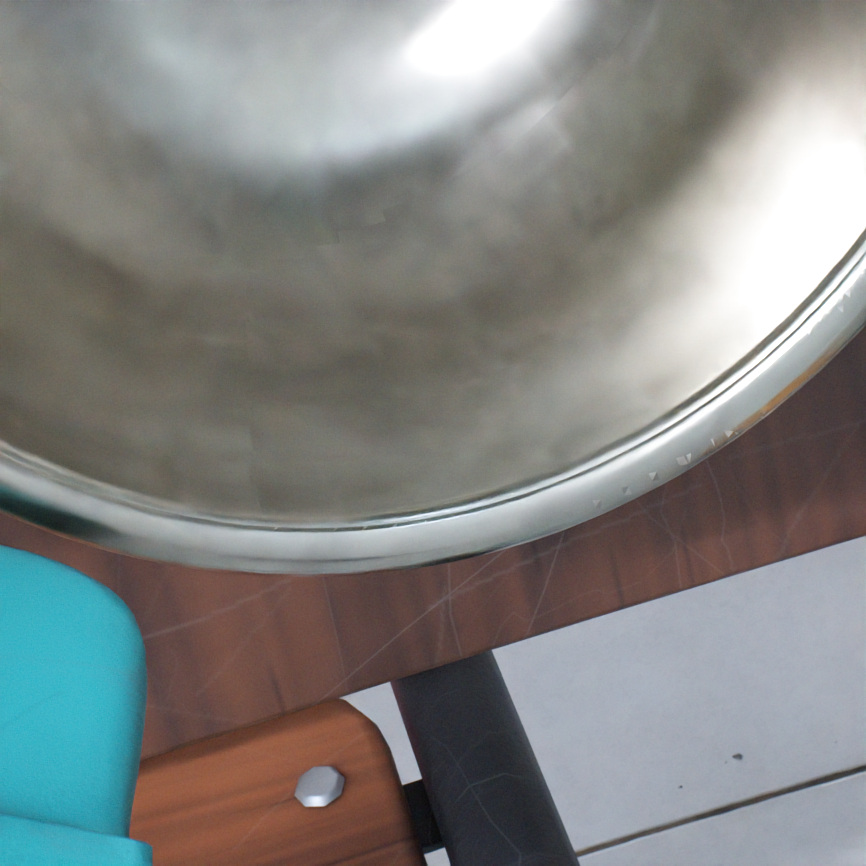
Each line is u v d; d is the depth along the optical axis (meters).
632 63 0.198
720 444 0.168
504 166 0.202
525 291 0.193
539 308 0.191
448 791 0.340
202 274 0.196
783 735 1.244
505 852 0.323
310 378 0.188
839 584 1.201
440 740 0.349
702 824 1.263
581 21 0.201
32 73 0.194
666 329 0.179
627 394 0.175
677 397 0.170
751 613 1.198
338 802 0.346
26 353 0.174
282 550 0.164
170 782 0.360
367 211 0.203
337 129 0.205
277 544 0.164
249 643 0.262
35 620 0.147
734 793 1.257
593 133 0.199
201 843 0.346
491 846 0.325
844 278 0.164
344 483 0.173
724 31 0.191
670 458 0.168
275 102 0.205
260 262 0.198
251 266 0.198
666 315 0.181
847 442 0.267
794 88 0.182
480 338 0.191
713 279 0.180
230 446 0.176
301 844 0.340
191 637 0.260
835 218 0.170
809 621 1.209
